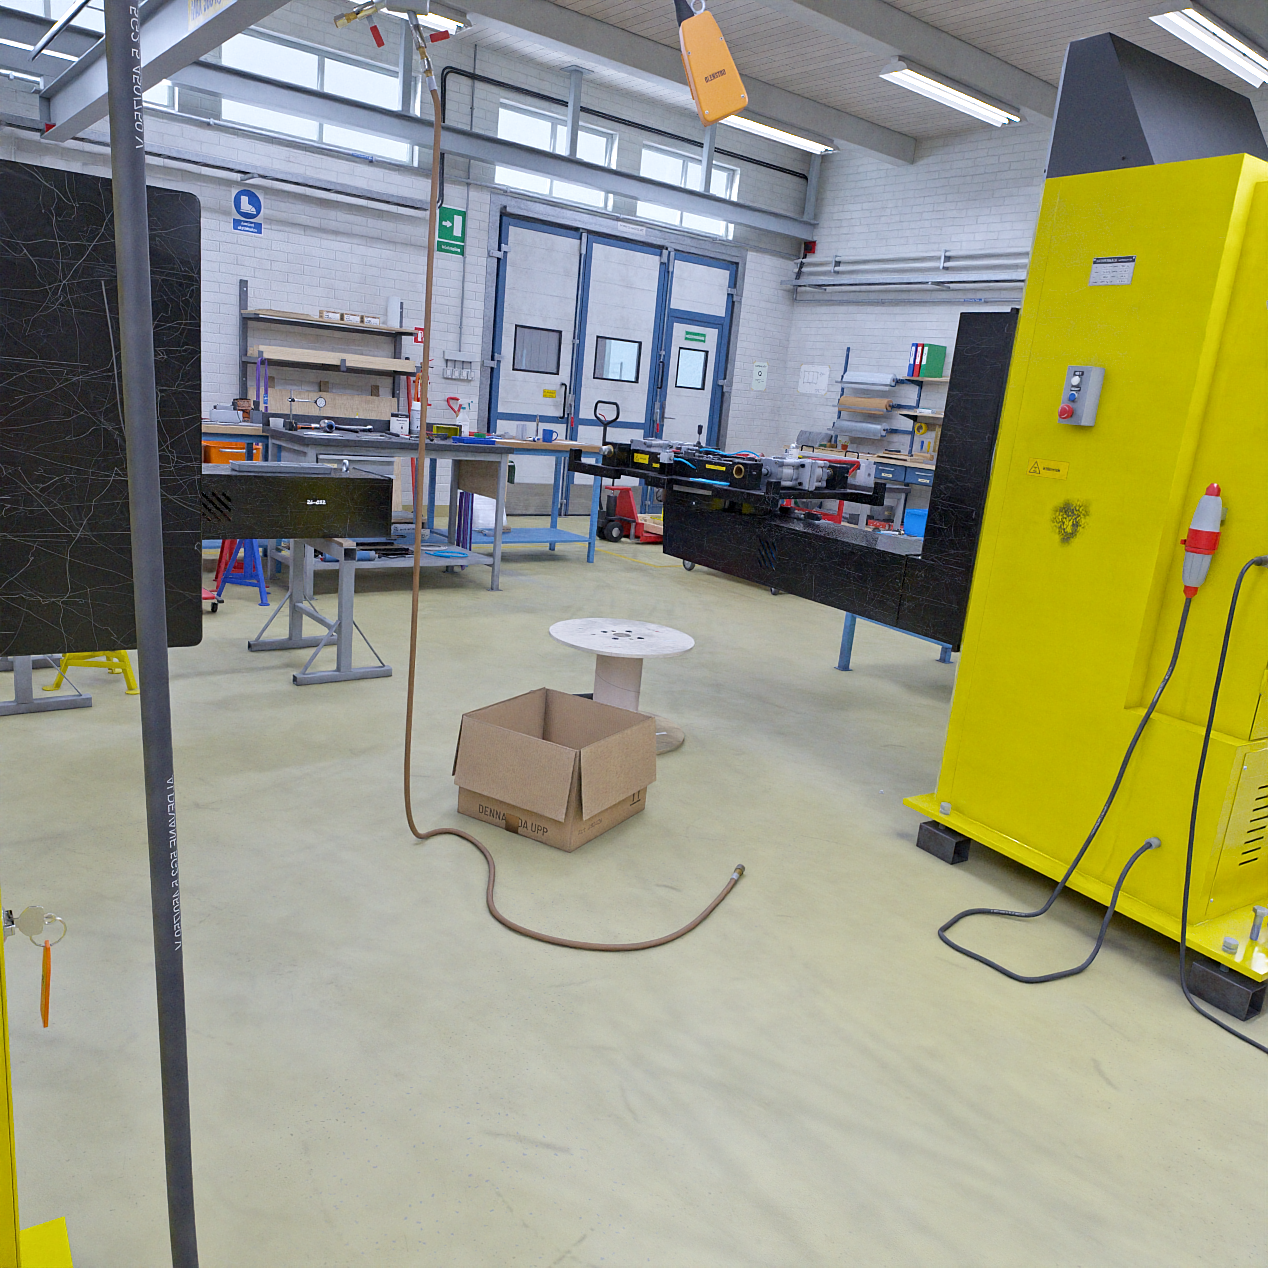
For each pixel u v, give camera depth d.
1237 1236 1.748
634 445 4.743
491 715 3.181
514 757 2.963
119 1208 1.584
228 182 7.735
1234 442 2.502
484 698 4.270
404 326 8.859
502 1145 1.791
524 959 2.374
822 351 11.340
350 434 5.948
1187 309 2.505
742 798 3.466
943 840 3.122
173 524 1.274
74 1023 2.000
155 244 1.188
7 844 2.670
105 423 1.205
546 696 3.425
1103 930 2.576
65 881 2.517
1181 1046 2.285
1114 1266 1.660
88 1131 1.731
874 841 3.222
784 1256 1.616
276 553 6.022
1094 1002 2.428
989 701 3.049
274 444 5.960
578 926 2.542
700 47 1.775
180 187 7.546
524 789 2.948
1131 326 2.625
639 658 3.896
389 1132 1.796
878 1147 1.877
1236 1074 2.202
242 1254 1.524
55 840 2.716
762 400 11.682
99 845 2.712
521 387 9.722
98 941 2.280
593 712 3.336
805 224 11.159
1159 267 2.557
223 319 7.948
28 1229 1.378
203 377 7.961
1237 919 2.637
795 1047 2.146
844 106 9.352
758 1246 1.630
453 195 8.844
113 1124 1.752
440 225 8.834
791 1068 2.077
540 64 8.994
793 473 4.259
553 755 2.897
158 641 0.503
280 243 8.070
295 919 2.448
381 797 3.189
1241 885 2.669
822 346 11.335
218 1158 1.701
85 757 3.272
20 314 1.132
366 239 8.476
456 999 2.197
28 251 1.122
